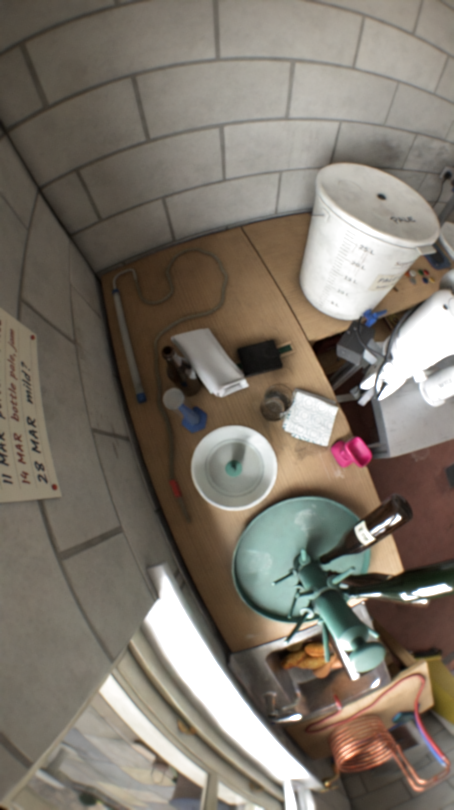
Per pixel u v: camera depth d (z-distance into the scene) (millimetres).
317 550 660
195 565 657
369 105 516
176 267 921
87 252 811
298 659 652
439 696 605
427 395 750
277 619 584
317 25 222
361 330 424
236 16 196
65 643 178
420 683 462
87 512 388
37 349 408
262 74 395
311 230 653
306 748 384
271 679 534
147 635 430
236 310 866
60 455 382
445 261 939
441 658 1073
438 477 1544
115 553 405
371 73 381
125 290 898
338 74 398
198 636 434
